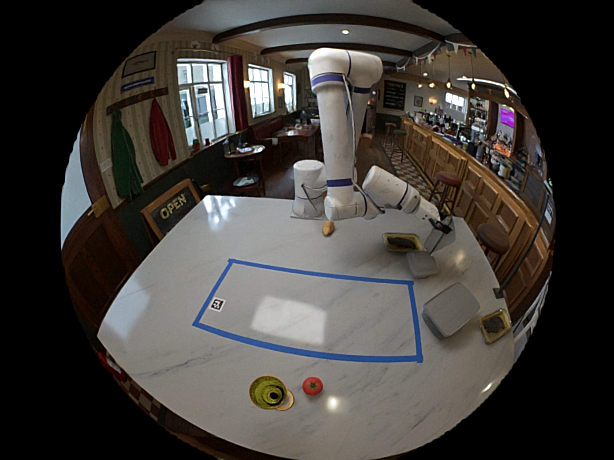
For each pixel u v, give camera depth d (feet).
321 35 8.039
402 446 0.783
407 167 13.585
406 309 2.157
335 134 2.085
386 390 1.417
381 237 3.262
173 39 3.754
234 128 10.291
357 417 1.225
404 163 14.305
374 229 3.440
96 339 2.573
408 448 0.707
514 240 3.557
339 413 1.281
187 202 5.059
